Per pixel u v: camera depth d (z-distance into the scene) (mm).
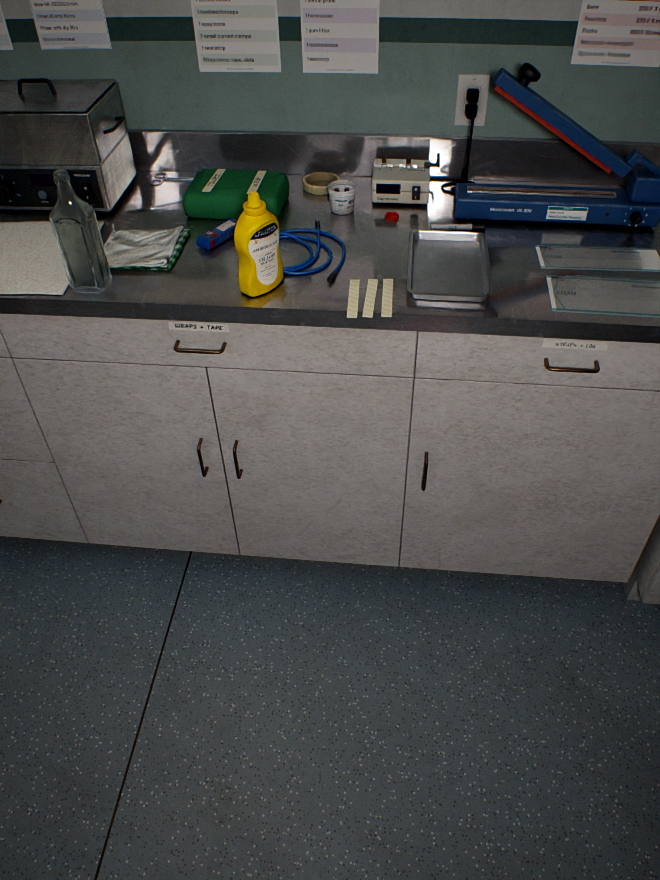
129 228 1572
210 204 1560
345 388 1483
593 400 1437
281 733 1685
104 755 1652
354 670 1798
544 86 1568
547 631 1865
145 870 1476
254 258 1307
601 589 1954
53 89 1517
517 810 1549
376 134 1673
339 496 1724
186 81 1641
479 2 1466
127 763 1638
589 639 1846
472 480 1637
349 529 1809
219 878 1464
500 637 1856
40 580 2008
